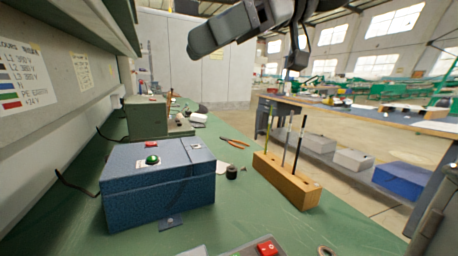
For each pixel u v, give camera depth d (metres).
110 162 0.353
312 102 2.047
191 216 0.387
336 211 0.425
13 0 0.379
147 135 0.673
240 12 0.185
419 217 1.302
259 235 0.350
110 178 0.304
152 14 3.836
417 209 1.303
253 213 0.403
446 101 1.540
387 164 1.684
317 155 2.163
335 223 0.391
